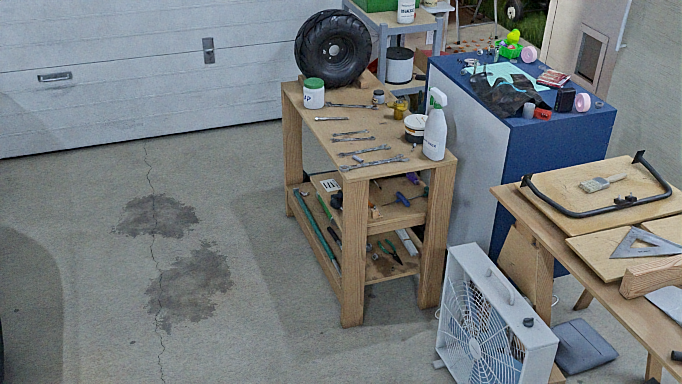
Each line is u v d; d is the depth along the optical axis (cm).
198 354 266.1
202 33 391.0
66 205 352.8
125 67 386.0
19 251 319.5
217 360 263.6
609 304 184.7
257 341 272.5
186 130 419.8
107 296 293.8
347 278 264.2
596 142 255.9
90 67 379.2
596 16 434.0
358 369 260.7
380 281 277.2
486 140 259.0
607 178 232.0
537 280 218.8
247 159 396.2
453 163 251.2
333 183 281.8
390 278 278.3
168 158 395.8
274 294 296.6
